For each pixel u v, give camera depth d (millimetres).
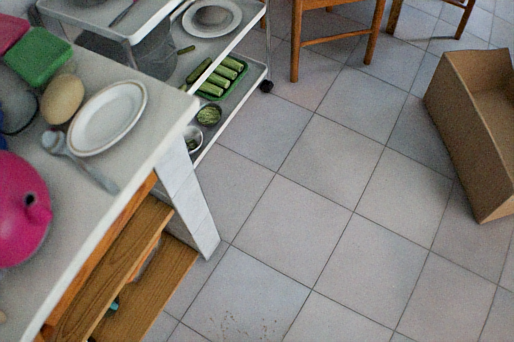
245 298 1255
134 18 824
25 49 683
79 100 646
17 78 730
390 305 1213
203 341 1188
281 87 1670
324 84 1670
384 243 1320
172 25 1248
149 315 1148
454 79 1313
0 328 480
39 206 459
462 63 1426
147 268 1224
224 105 1453
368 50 1639
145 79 696
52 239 552
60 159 622
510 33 1843
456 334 1138
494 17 1909
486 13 1925
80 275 657
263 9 1234
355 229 1352
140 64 1006
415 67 1709
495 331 1122
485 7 1953
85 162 616
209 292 1269
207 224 1156
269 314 1225
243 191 1443
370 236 1336
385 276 1263
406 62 1725
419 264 1273
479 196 1283
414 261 1280
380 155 1491
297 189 1438
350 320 1199
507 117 1545
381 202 1396
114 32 770
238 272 1299
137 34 770
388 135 1532
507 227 1309
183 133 1370
